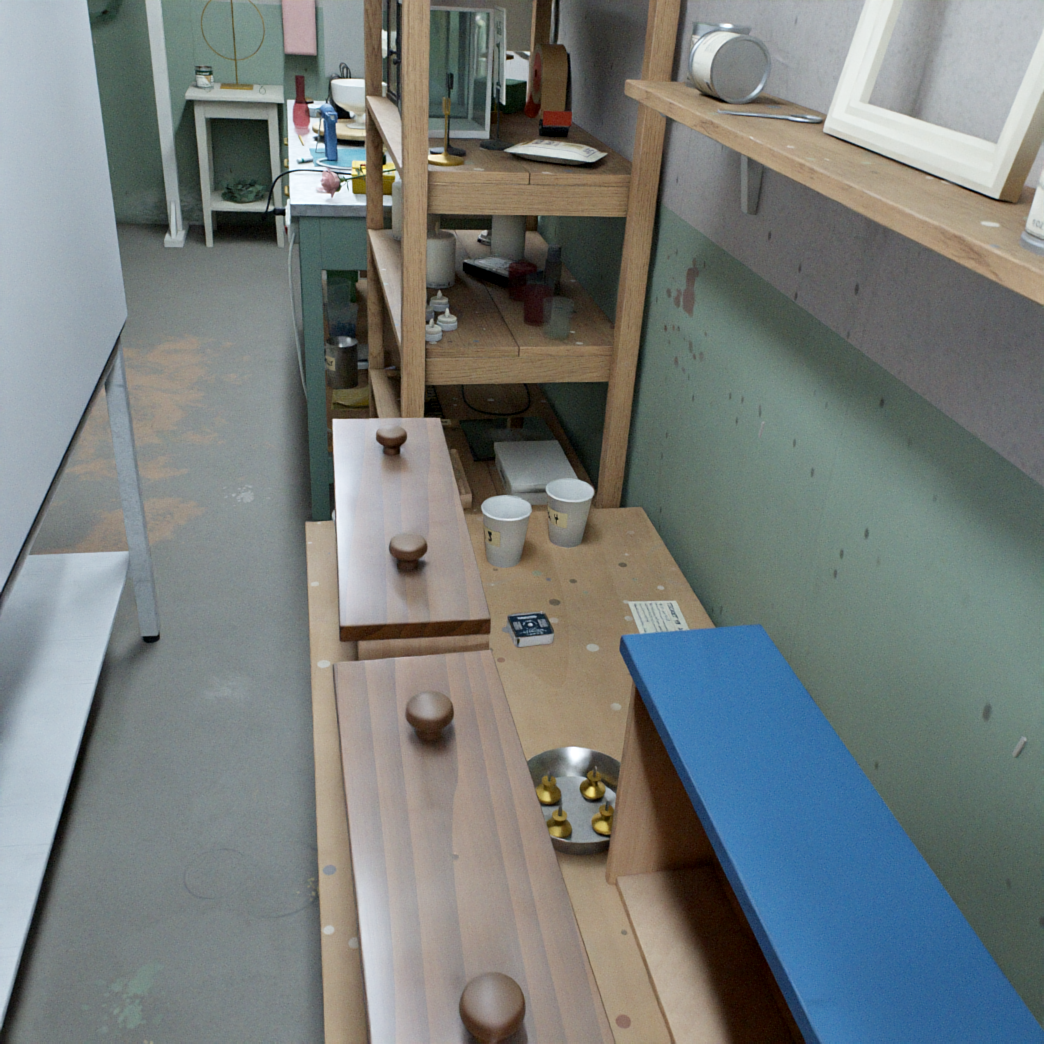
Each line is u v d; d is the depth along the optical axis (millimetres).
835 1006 629
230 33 5299
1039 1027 625
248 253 5292
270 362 4006
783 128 1065
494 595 1574
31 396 1385
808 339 1258
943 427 1000
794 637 1331
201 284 4798
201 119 5053
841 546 1203
